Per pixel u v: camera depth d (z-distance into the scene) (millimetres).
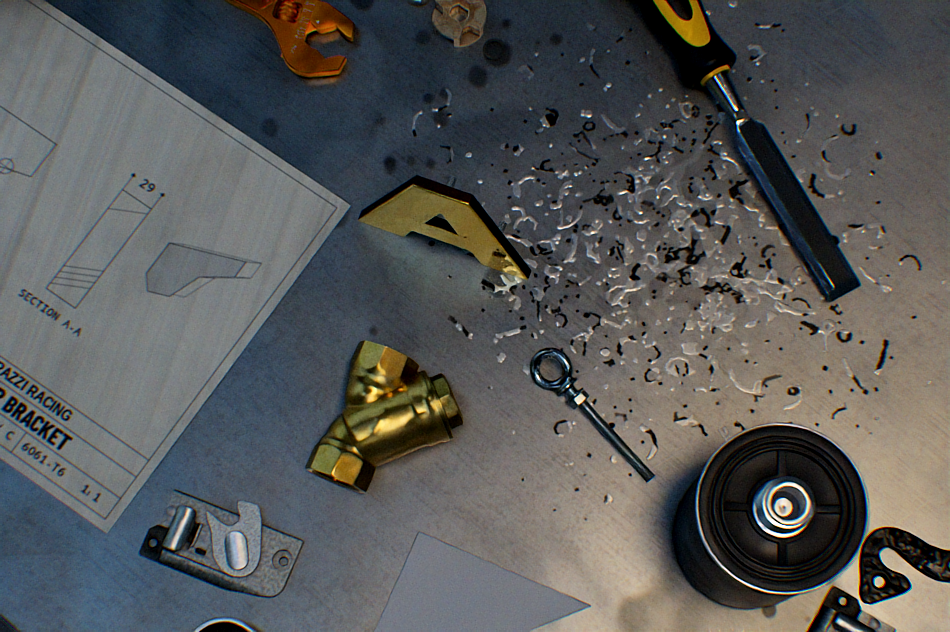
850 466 865
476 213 923
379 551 975
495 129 1028
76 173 1020
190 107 1029
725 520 856
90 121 1027
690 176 1022
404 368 967
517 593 969
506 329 1002
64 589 970
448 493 982
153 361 997
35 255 1010
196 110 1029
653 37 1041
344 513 979
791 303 1006
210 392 993
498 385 995
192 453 986
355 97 1032
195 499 974
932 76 1036
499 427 990
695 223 1016
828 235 999
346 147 1025
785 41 1040
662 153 1025
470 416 992
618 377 997
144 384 994
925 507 982
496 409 992
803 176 1023
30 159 1022
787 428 869
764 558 856
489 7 1044
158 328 1001
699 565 907
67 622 966
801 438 868
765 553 857
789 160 1025
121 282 1007
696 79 1011
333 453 954
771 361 999
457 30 1027
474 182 1021
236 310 1003
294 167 1022
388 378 964
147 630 965
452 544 976
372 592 970
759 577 853
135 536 976
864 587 968
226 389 994
